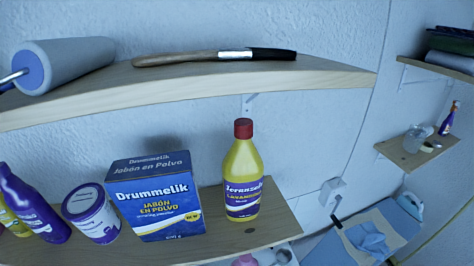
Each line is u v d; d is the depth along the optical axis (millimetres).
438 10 400
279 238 371
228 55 185
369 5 353
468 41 273
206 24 311
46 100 103
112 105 121
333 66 179
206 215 433
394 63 472
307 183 652
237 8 307
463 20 455
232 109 417
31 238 297
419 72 531
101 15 249
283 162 552
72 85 142
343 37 387
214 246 359
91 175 405
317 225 921
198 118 407
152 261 318
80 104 113
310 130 514
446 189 757
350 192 824
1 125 94
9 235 282
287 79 148
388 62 463
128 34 281
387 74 487
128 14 263
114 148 387
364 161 707
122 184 258
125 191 266
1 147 284
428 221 864
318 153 578
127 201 277
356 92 489
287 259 747
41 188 378
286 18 337
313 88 159
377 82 492
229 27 324
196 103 388
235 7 306
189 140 430
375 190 947
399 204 1006
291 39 364
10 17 181
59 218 313
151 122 382
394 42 429
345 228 921
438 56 367
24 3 182
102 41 222
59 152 348
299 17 341
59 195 407
